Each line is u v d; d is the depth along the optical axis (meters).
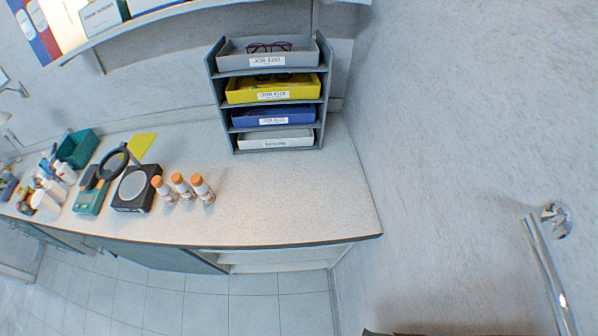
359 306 0.688
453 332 0.207
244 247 0.504
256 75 0.650
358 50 0.598
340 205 0.576
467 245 0.225
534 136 0.120
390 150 0.475
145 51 0.553
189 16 0.498
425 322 0.289
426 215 0.336
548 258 0.068
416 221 0.369
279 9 0.527
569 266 0.066
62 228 0.453
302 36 0.563
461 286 0.221
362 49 0.565
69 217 0.488
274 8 0.522
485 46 0.162
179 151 0.710
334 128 0.791
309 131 0.754
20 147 0.681
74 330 0.665
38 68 0.399
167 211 0.549
